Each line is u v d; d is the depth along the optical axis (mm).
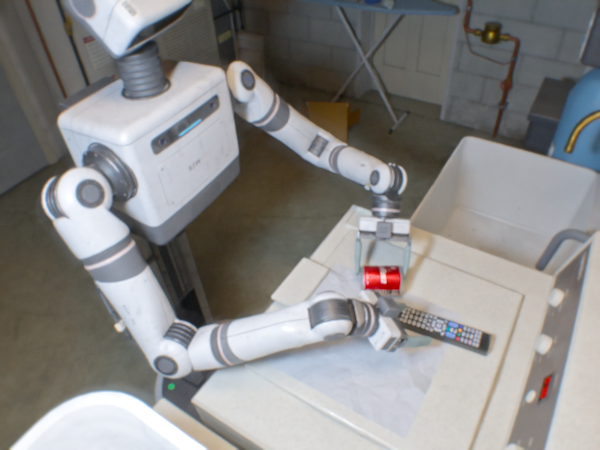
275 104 1054
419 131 3233
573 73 2627
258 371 878
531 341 906
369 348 901
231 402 850
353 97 3658
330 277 1045
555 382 696
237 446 896
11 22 2611
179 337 800
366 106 3546
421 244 1130
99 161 727
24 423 1762
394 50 3435
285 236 2499
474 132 3191
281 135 1117
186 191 871
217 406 845
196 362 783
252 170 2981
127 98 783
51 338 2072
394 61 3493
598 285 792
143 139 734
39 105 2966
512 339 917
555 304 883
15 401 1836
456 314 948
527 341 907
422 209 1341
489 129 3172
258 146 3194
